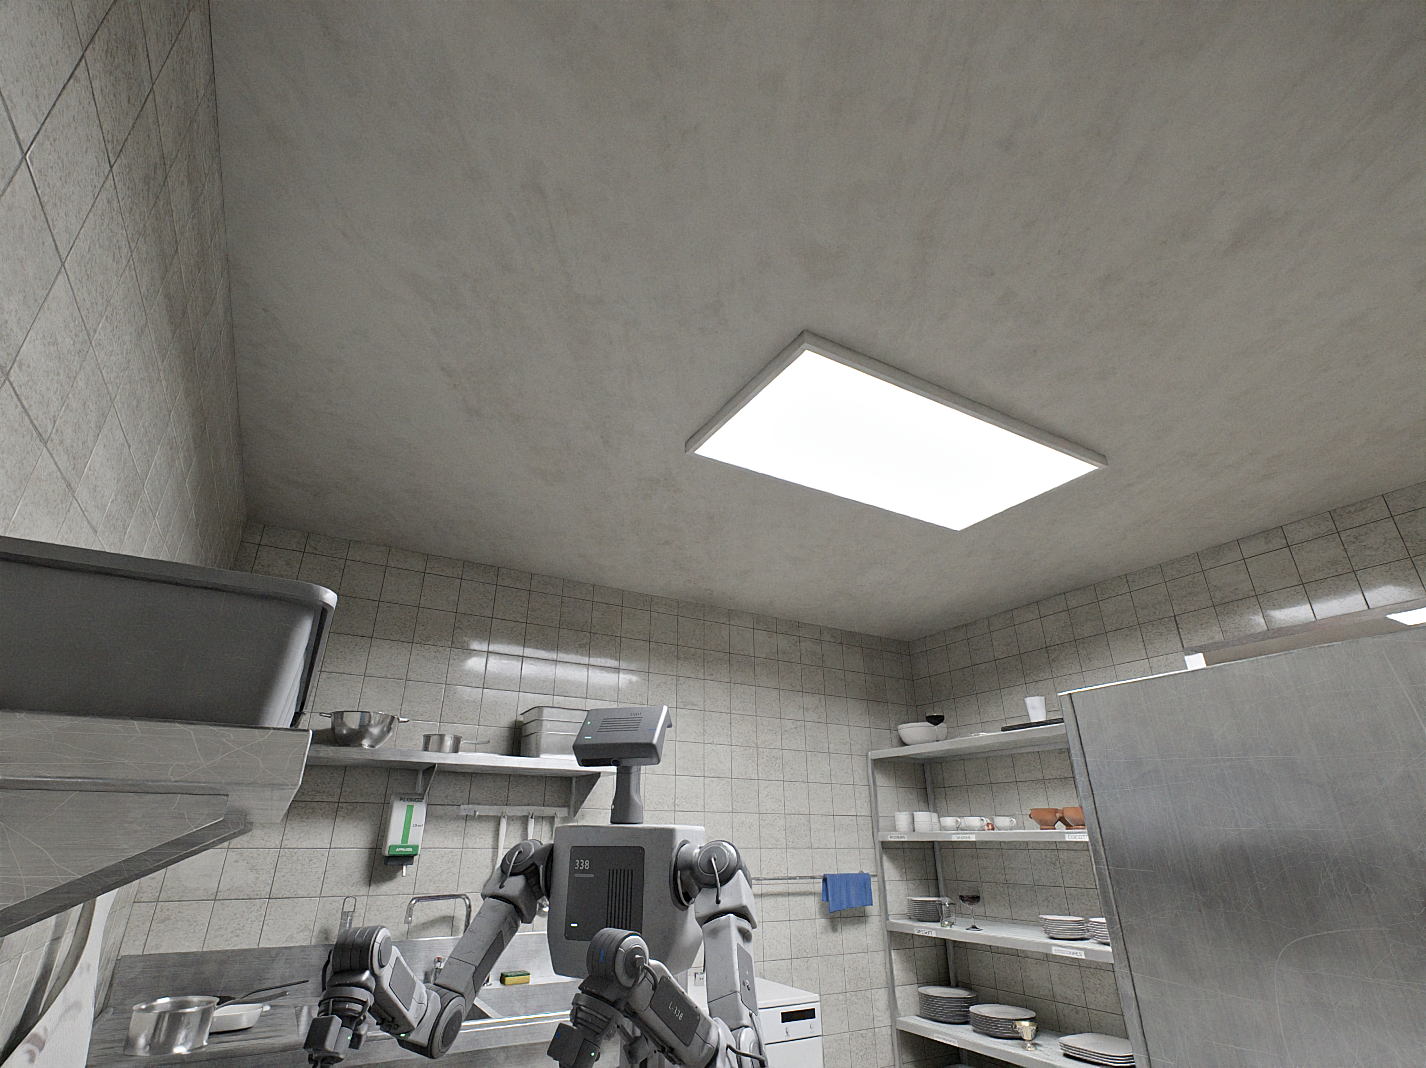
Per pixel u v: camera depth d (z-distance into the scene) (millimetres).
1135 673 3036
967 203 1332
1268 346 1711
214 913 2226
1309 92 1132
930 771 3889
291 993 2241
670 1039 943
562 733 2690
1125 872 649
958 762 3744
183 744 392
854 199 1325
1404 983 479
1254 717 586
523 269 1491
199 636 448
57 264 754
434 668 2824
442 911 2537
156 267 1056
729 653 3564
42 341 760
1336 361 1763
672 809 3113
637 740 1439
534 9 1024
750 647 3642
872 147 1225
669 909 1313
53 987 1313
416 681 2774
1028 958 3193
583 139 1214
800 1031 2402
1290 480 2341
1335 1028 504
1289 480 2341
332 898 2391
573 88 1131
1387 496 2419
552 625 3142
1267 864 558
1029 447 2082
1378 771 512
